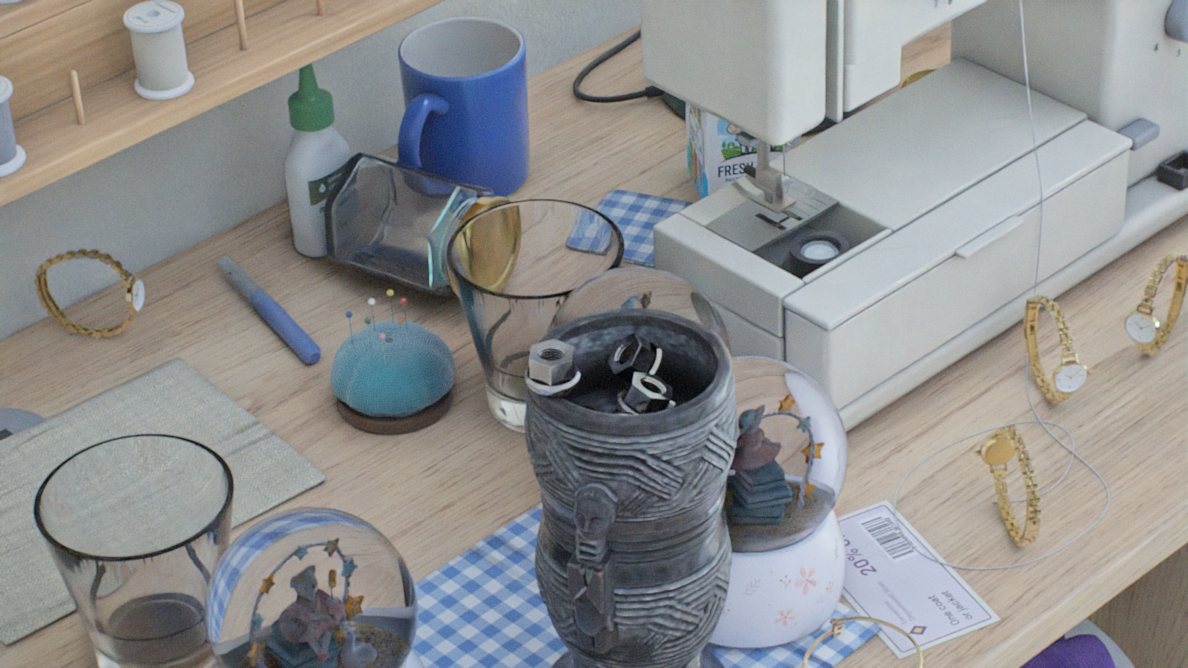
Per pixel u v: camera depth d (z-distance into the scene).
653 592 1.234
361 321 1.611
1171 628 1.868
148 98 1.455
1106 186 1.562
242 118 1.702
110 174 1.647
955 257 1.484
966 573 1.402
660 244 1.511
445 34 1.715
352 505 1.470
